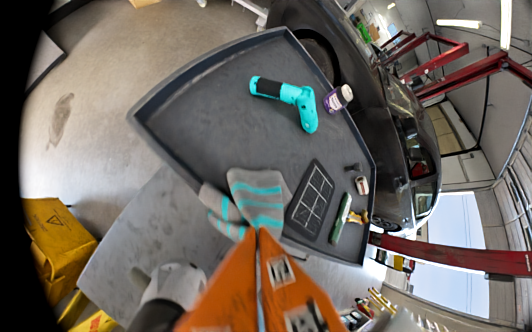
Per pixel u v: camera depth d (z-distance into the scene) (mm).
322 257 225
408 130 584
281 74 277
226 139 176
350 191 391
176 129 128
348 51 638
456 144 2626
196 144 145
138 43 379
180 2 578
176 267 122
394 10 4918
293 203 233
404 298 1957
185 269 127
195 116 148
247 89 212
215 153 162
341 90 309
